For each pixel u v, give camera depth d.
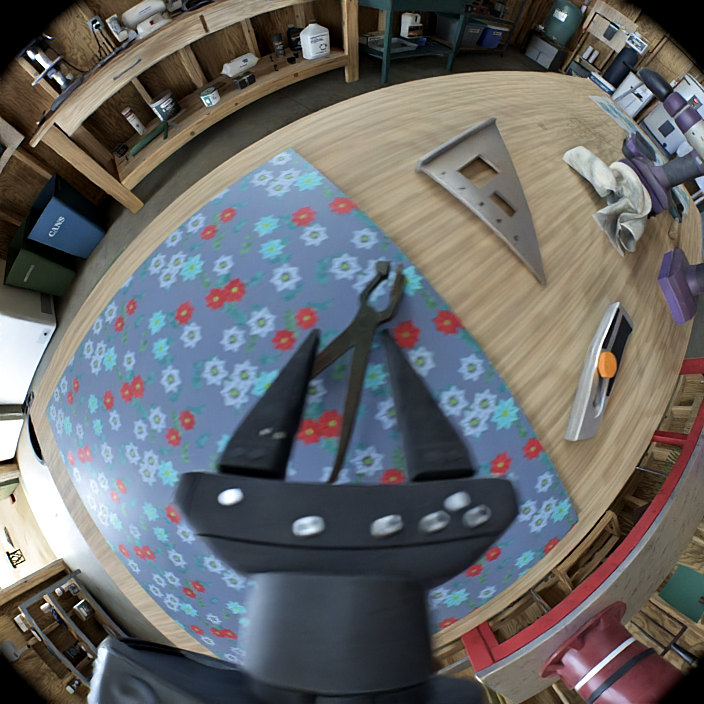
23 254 0.577
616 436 0.207
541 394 0.212
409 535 0.065
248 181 0.228
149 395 0.214
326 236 0.221
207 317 0.218
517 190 0.218
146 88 0.667
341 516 0.070
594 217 0.223
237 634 0.193
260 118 1.102
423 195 0.226
